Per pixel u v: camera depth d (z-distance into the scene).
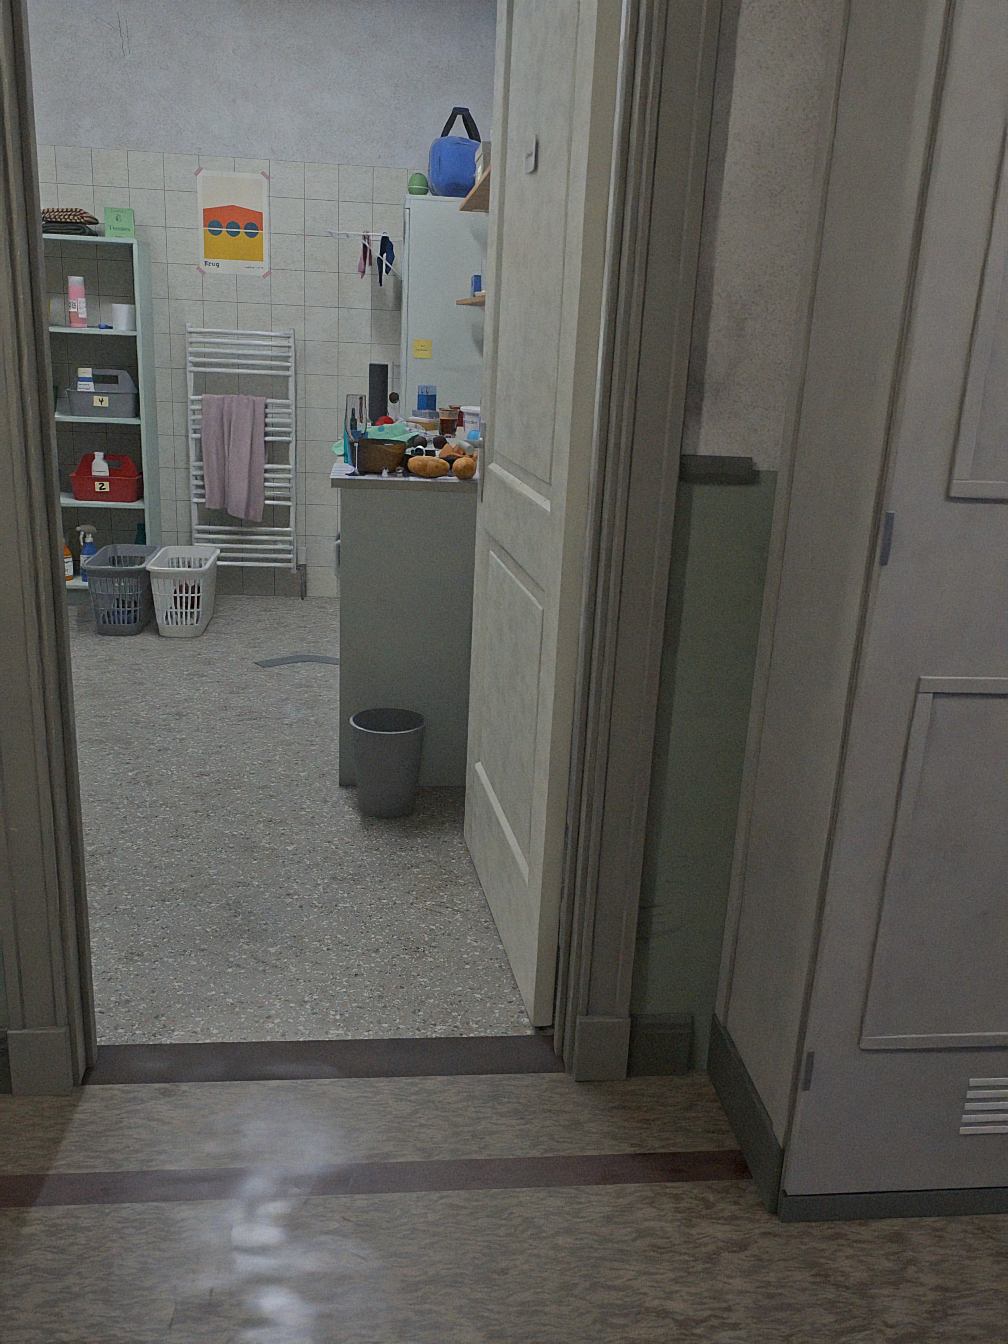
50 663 1.795
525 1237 1.734
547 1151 1.917
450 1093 2.048
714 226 1.702
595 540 1.872
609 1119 2.002
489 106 5.007
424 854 2.955
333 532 5.489
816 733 1.672
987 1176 1.800
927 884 1.627
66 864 1.906
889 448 1.453
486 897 2.716
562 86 1.943
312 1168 1.852
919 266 1.380
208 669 4.371
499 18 2.440
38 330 1.686
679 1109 2.037
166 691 4.098
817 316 1.692
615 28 1.726
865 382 1.521
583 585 2.990
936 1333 1.603
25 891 1.884
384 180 5.050
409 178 5.059
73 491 5.092
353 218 5.083
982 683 1.536
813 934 1.658
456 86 4.969
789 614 1.788
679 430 1.765
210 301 5.122
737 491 1.826
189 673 4.312
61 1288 1.603
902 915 1.638
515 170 2.326
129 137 4.892
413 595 3.211
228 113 4.906
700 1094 2.080
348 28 4.858
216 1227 1.723
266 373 5.144
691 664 1.906
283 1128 1.939
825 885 1.635
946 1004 1.693
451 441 4.158
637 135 1.652
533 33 2.153
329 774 3.435
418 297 4.757
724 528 1.842
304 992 2.329
